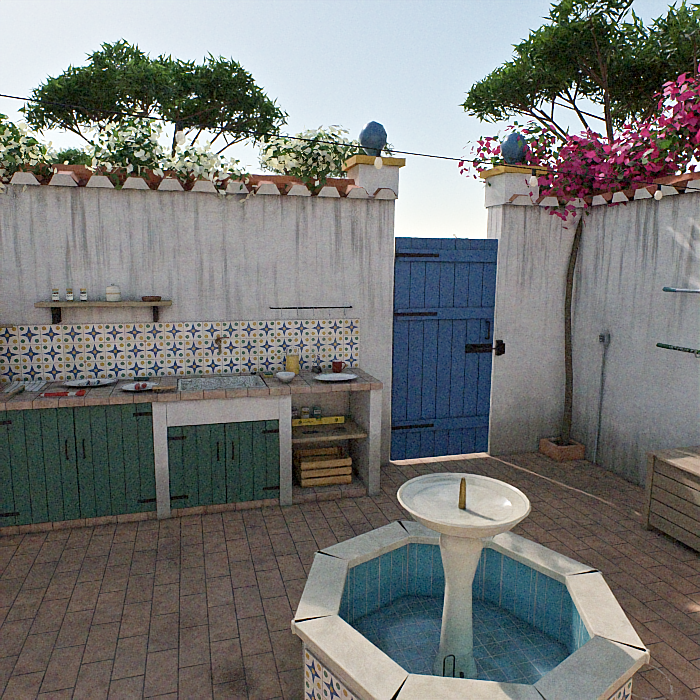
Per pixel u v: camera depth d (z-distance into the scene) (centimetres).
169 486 389.0
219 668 248.3
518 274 504.7
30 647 260.6
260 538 365.1
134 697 231.4
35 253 396.7
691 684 241.3
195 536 367.0
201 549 350.5
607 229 482.0
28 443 359.4
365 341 474.5
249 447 399.8
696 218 398.0
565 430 522.0
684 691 237.3
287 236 443.2
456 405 507.6
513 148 487.9
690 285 404.6
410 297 479.4
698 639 270.3
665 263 425.0
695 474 340.8
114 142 410.7
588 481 465.9
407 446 500.4
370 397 419.8
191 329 432.6
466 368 504.6
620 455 476.4
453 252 481.6
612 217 475.9
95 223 404.3
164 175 417.6
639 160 428.7
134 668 247.8
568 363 512.4
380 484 455.7
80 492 372.8
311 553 346.9
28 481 362.9
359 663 181.5
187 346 433.7
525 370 522.1
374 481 431.2
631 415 463.0
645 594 306.8
